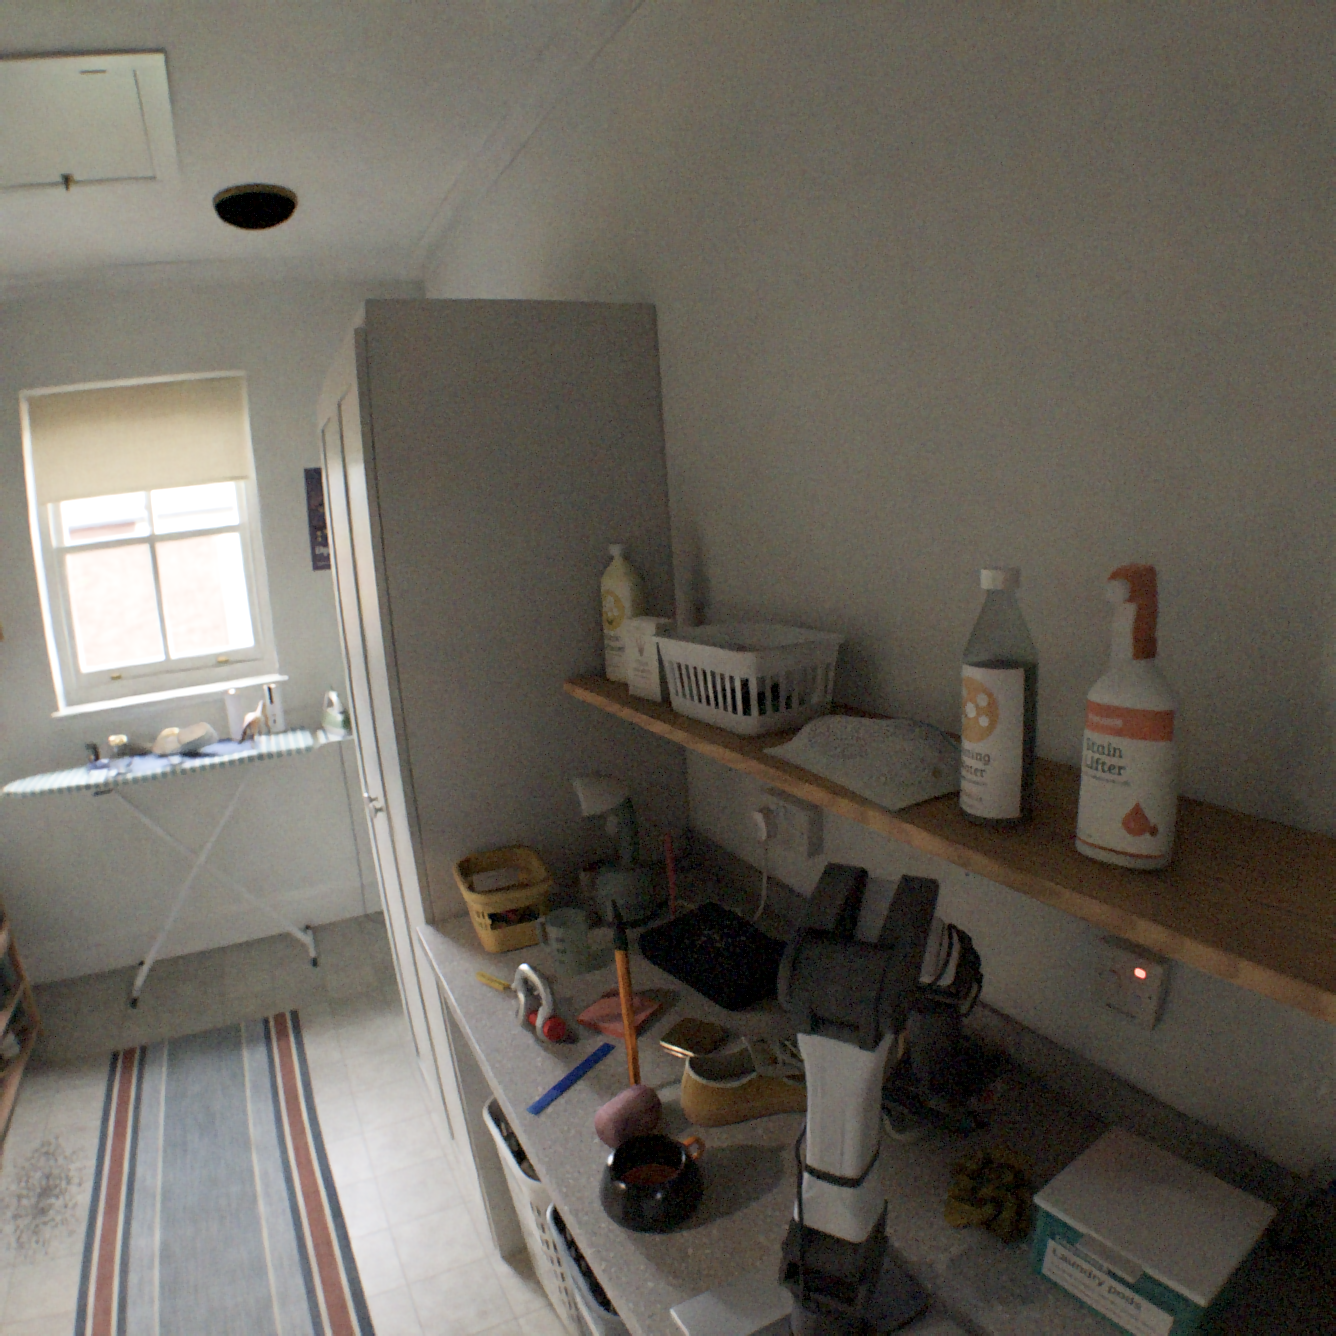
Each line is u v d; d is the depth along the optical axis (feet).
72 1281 4.959
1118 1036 2.906
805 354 4.015
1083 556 2.819
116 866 9.880
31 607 8.985
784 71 3.712
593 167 5.749
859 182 3.443
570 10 5.118
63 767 9.411
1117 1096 2.857
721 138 4.291
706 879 5.525
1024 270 2.797
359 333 4.405
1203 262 2.193
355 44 5.163
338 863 11.397
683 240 4.828
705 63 4.280
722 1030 3.776
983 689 2.413
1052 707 3.046
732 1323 2.199
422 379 4.615
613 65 5.231
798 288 3.967
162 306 9.217
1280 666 2.220
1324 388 1.955
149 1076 7.683
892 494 3.651
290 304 10.002
